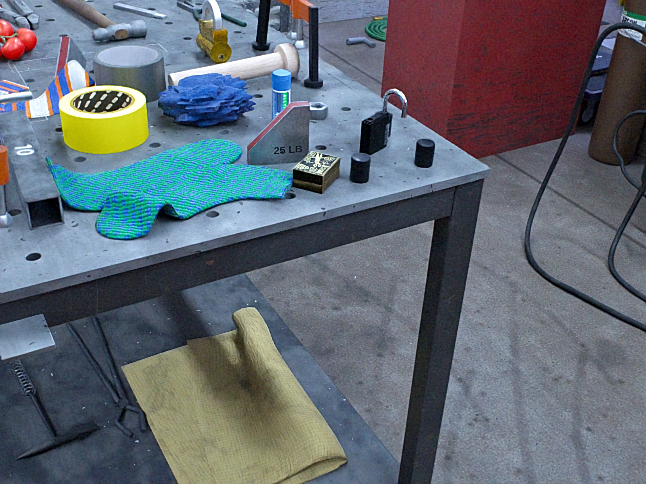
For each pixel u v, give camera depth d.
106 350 1.631
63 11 1.530
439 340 1.164
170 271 0.846
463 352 2.012
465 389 1.895
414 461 1.302
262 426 1.458
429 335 1.159
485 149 2.986
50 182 0.863
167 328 1.716
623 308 2.205
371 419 1.796
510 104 2.931
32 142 0.946
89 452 1.409
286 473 1.369
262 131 0.991
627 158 2.970
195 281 0.870
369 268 2.321
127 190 0.875
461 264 1.099
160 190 0.919
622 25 2.013
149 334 1.696
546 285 2.285
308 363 1.638
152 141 1.049
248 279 1.887
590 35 2.965
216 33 1.287
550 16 2.807
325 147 1.060
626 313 2.185
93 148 1.006
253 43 1.381
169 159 0.992
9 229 0.847
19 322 0.776
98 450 1.414
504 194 2.752
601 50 3.521
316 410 1.465
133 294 0.836
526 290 2.259
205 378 1.574
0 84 1.189
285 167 1.001
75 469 1.375
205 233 0.857
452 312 1.145
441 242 1.072
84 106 1.057
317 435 1.401
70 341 1.666
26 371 1.581
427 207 1.004
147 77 1.140
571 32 2.904
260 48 1.376
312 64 1.221
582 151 3.085
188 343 1.663
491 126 2.939
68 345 1.654
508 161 2.980
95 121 0.986
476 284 2.274
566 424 1.809
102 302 0.821
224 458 1.400
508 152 3.048
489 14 2.656
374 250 2.407
